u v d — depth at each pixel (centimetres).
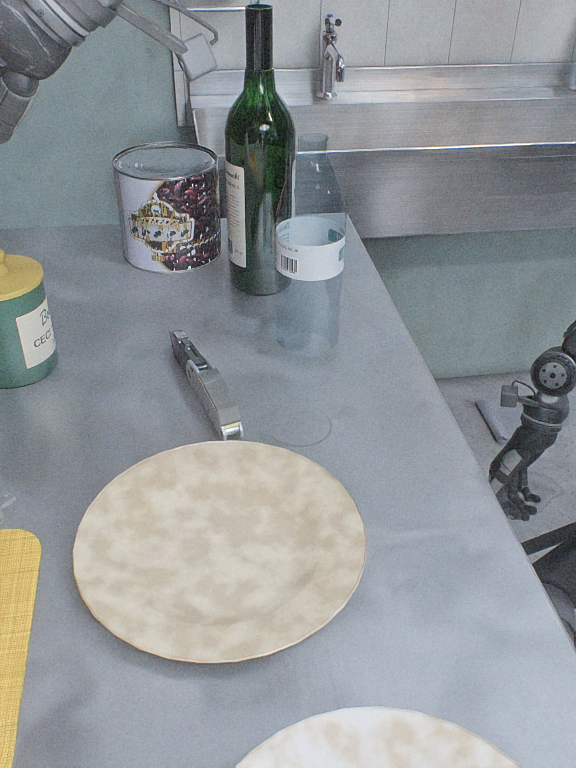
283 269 72.1
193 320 83.0
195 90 168.5
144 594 52.1
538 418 110.3
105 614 49.8
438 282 210.3
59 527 58.4
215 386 67.4
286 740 43.1
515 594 54.0
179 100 170.3
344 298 87.5
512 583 54.8
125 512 57.8
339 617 52.2
